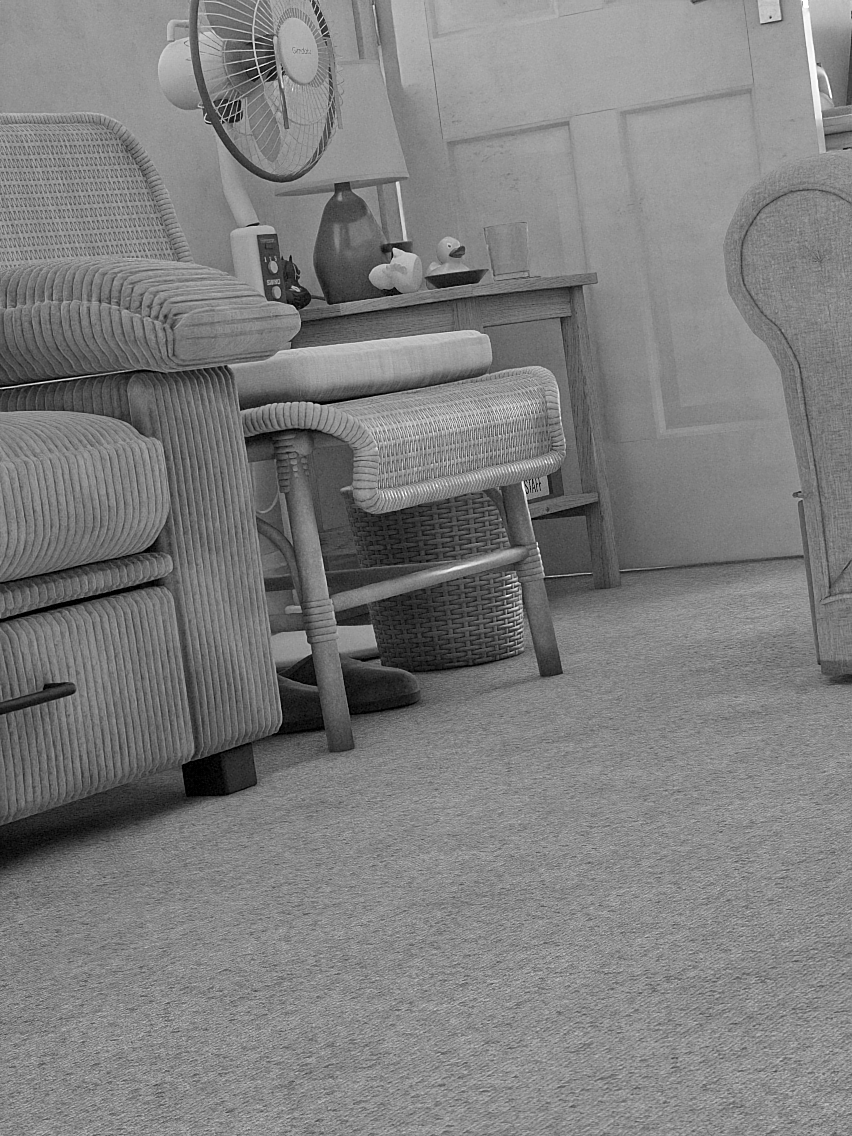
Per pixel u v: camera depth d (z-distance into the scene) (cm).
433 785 284.7
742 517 486.0
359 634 418.7
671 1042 171.1
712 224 481.7
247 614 297.5
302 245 482.7
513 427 345.7
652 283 489.6
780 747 279.2
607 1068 167.1
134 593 280.0
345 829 265.1
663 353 490.3
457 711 340.0
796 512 480.8
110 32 439.6
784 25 469.9
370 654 410.3
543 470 351.1
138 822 286.5
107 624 274.1
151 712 279.1
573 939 203.8
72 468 265.4
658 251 487.6
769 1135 149.3
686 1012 178.0
